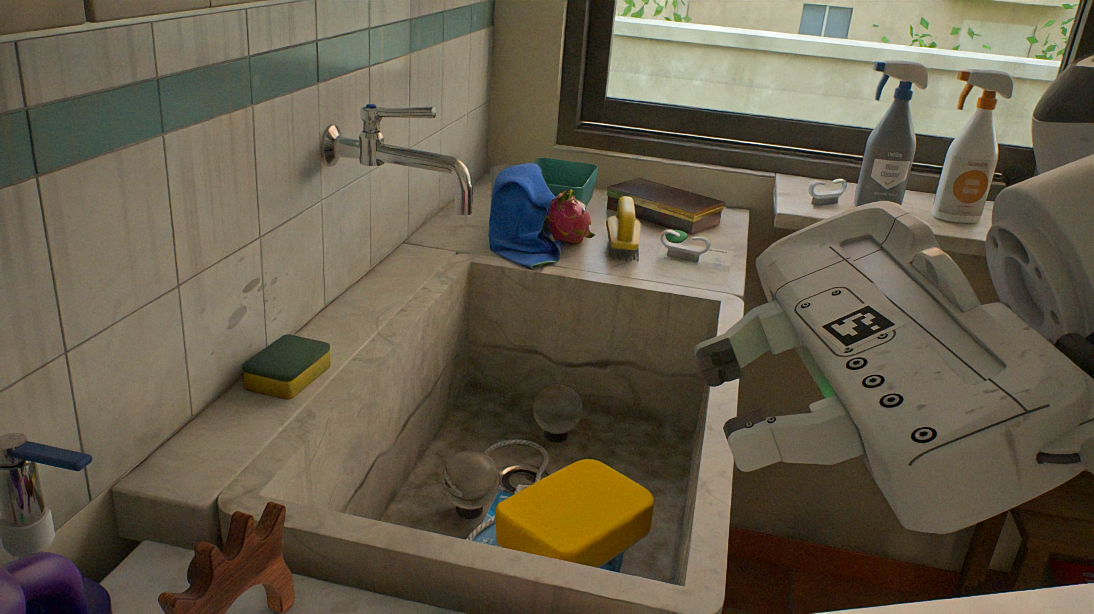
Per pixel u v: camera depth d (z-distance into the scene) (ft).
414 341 4.019
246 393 3.310
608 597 2.462
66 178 2.328
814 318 1.265
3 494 2.065
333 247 4.018
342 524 2.659
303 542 2.642
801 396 6.487
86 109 2.359
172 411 2.975
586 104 6.298
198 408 3.130
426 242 4.947
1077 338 1.068
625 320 4.659
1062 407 0.940
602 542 3.391
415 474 4.251
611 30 6.065
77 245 2.408
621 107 6.253
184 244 2.891
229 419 3.139
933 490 0.955
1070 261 1.110
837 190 5.422
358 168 4.149
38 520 2.130
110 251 2.543
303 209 3.670
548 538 3.335
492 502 4.098
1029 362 1.003
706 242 4.920
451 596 2.593
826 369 1.159
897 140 5.132
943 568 6.767
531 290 4.718
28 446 2.051
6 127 2.110
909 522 0.994
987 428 0.942
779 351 1.398
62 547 2.579
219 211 3.061
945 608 2.826
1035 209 1.152
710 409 3.469
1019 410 0.946
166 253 2.804
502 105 6.156
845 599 6.754
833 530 6.857
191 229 2.915
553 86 6.025
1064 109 1.384
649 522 3.624
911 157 5.186
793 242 1.494
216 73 2.912
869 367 1.114
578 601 2.490
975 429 0.947
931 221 5.218
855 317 1.225
